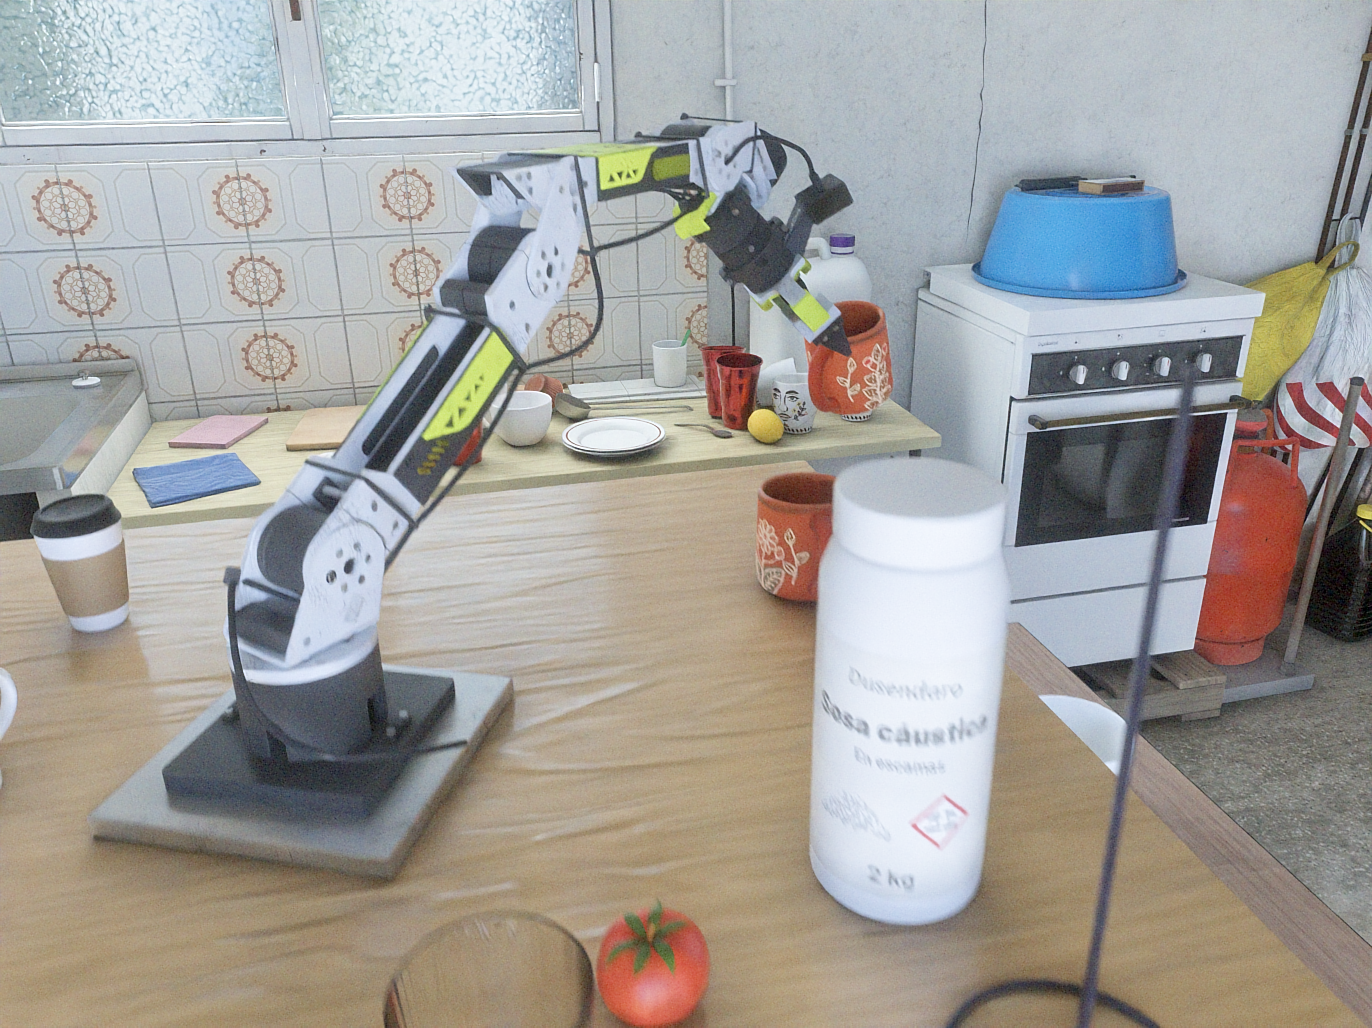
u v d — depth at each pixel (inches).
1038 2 91.63
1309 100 100.77
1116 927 24.05
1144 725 97.13
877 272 97.29
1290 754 93.04
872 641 21.66
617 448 77.65
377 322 88.44
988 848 26.40
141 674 34.48
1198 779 90.06
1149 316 82.61
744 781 28.91
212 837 26.48
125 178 80.53
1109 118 96.95
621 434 80.44
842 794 23.51
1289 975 22.82
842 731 22.96
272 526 27.98
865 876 23.84
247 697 25.91
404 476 28.72
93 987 23.07
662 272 92.32
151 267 83.12
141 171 80.59
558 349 92.72
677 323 94.30
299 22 79.43
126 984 23.11
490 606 38.19
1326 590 110.20
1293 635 99.93
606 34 84.51
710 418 85.02
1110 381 84.42
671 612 37.55
